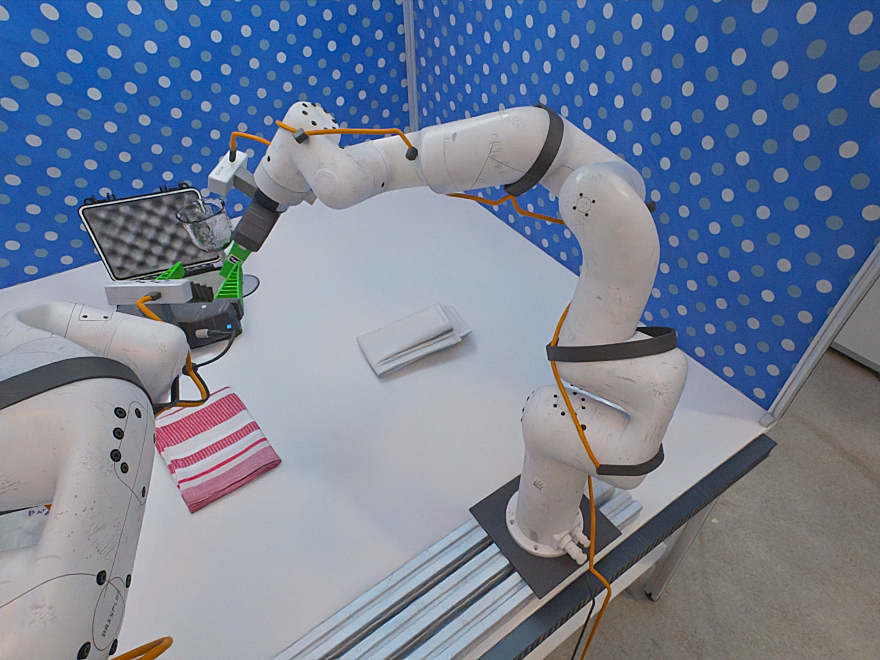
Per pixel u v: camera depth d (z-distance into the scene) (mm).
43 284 1482
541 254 1586
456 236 1642
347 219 1694
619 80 1176
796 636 1780
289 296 1462
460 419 1202
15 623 318
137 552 1014
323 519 1051
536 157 698
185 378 1276
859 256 959
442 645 880
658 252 681
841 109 898
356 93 1689
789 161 981
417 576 941
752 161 1028
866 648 1775
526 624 936
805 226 1003
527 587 931
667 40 1064
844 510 2053
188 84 1429
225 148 1563
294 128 795
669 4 1037
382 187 873
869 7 840
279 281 1501
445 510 1063
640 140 1192
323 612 944
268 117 1581
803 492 2094
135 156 1453
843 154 918
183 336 658
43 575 329
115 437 385
